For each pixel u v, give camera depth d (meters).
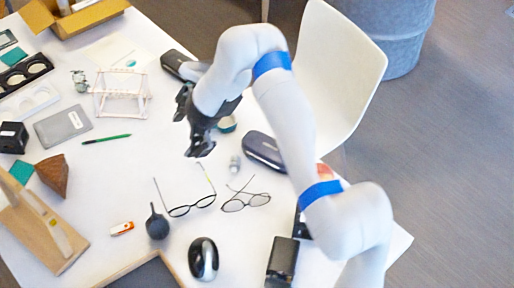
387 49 2.583
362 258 0.794
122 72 1.486
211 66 0.904
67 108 1.514
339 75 1.902
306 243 1.295
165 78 1.621
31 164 1.390
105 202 1.337
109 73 1.624
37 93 1.554
